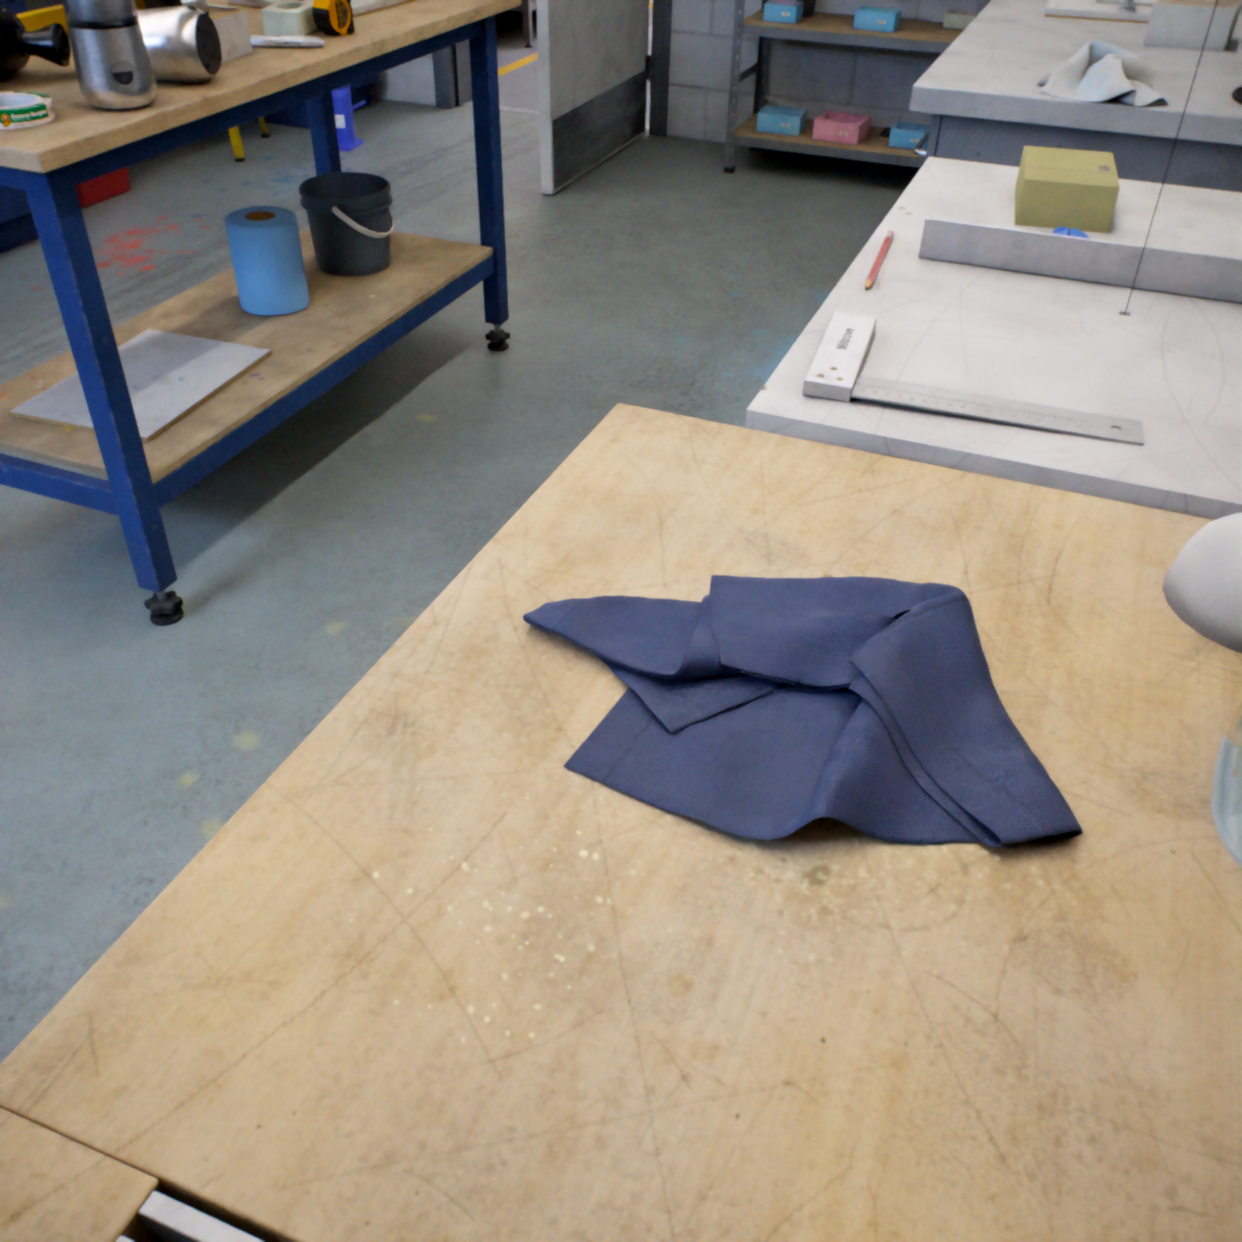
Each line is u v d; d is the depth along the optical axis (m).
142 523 2.046
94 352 1.856
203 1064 0.470
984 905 0.542
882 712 0.617
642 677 0.661
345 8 2.275
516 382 3.044
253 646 2.137
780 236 3.994
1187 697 0.665
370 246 2.812
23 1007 1.525
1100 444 0.907
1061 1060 0.479
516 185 4.399
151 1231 0.430
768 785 0.598
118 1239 0.416
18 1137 0.445
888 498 0.836
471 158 4.671
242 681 2.057
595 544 0.781
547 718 0.640
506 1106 0.458
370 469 2.665
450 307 3.440
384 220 2.815
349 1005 0.493
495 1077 0.467
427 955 0.514
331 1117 0.453
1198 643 0.705
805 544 0.786
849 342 1.020
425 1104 0.458
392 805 0.586
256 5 2.492
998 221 1.335
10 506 2.507
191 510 2.509
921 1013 0.495
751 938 0.524
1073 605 0.735
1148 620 0.723
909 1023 0.491
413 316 2.738
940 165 1.511
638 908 0.536
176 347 2.466
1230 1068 0.478
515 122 5.125
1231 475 0.871
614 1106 0.458
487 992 0.499
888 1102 0.462
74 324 1.837
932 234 1.215
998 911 0.539
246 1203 0.426
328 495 2.570
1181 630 0.716
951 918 0.535
